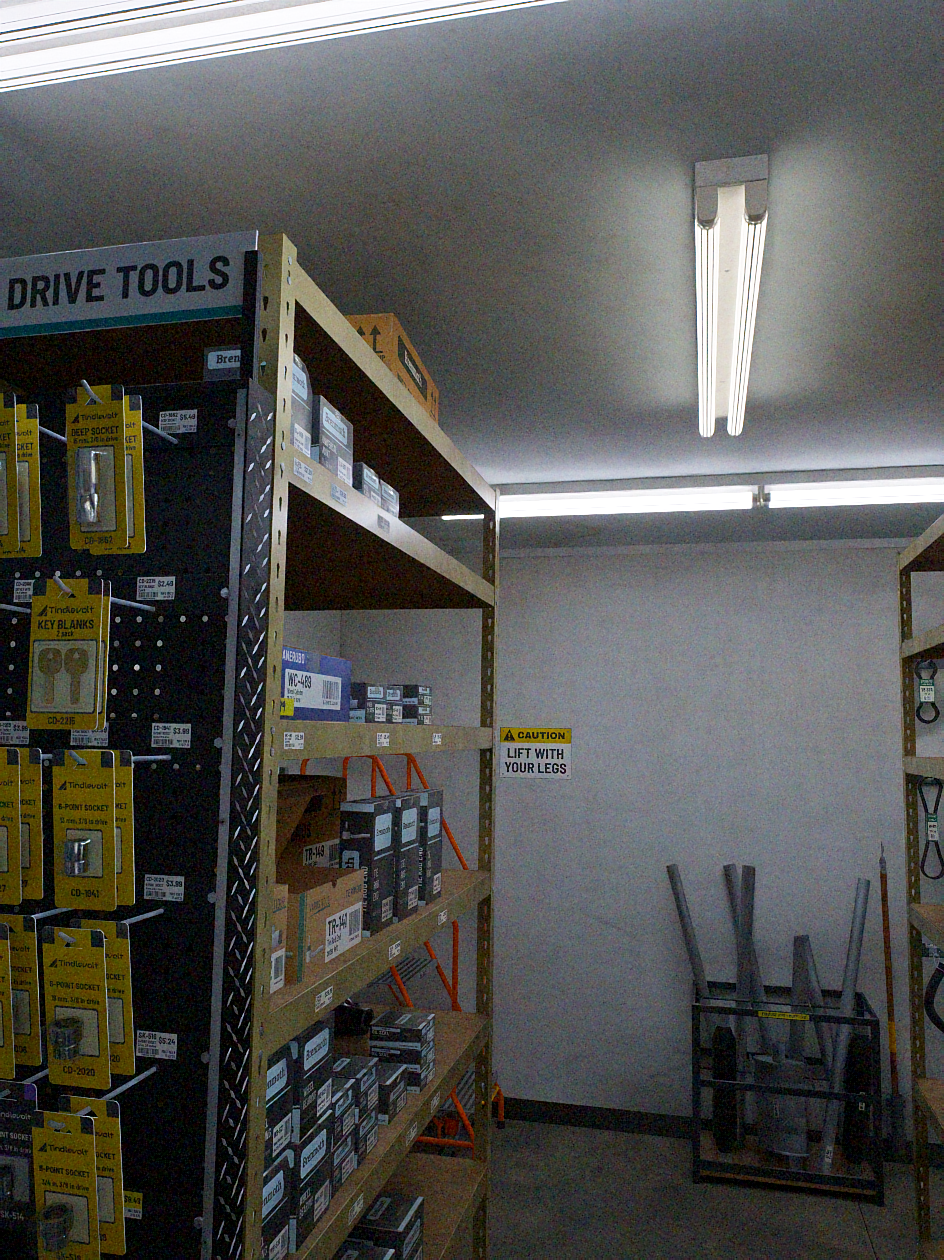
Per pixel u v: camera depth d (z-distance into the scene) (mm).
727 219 1690
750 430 3006
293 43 1193
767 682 4657
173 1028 977
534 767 4872
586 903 4750
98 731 1026
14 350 1425
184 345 1395
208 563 1022
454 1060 1864
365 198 1731
